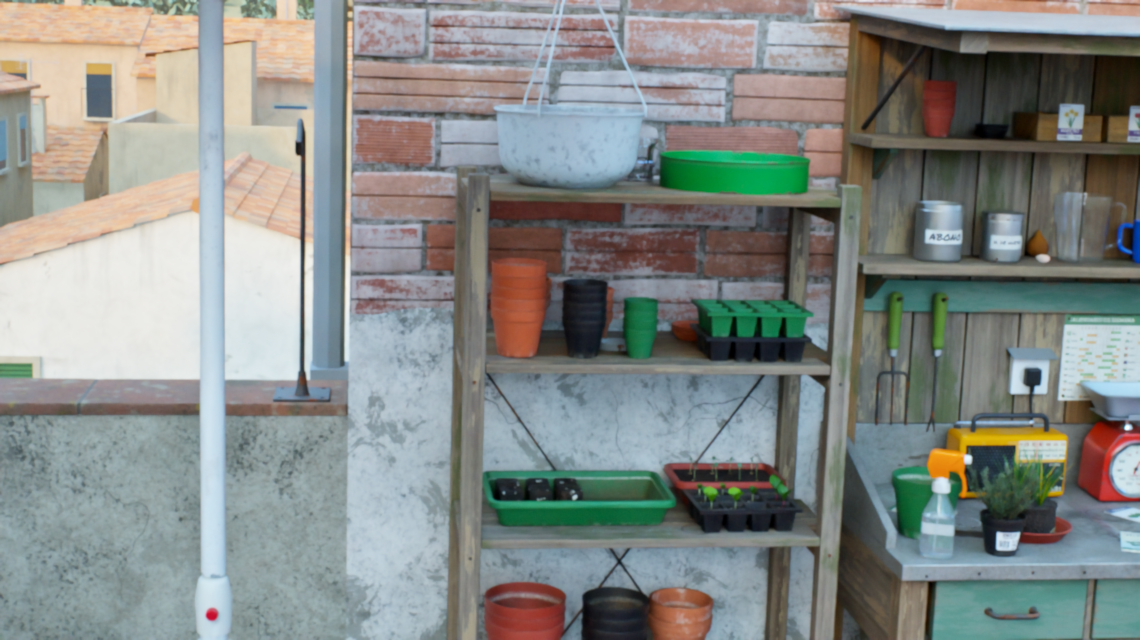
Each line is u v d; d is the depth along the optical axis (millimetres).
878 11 3173
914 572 3010
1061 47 2812
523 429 3482
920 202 3413
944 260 3352
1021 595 3083
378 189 3358
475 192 2983
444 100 3341
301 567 3478
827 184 3480
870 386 3525
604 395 3490
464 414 3054
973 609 3075
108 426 3371
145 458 3392
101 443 3375
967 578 3026
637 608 3261
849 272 3101
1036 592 3086
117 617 3445
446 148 3364
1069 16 3329
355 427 3434
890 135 3338
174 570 3442
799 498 3590
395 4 3303
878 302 3473
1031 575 3041
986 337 3540
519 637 3249
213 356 2178
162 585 3445
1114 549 3147
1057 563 3047
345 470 3453
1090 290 3530
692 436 3532
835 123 3460
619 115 3056
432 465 3471
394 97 3327
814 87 3438
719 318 3124
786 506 3247
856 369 3480
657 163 3424
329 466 3447
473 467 3073
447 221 3392
